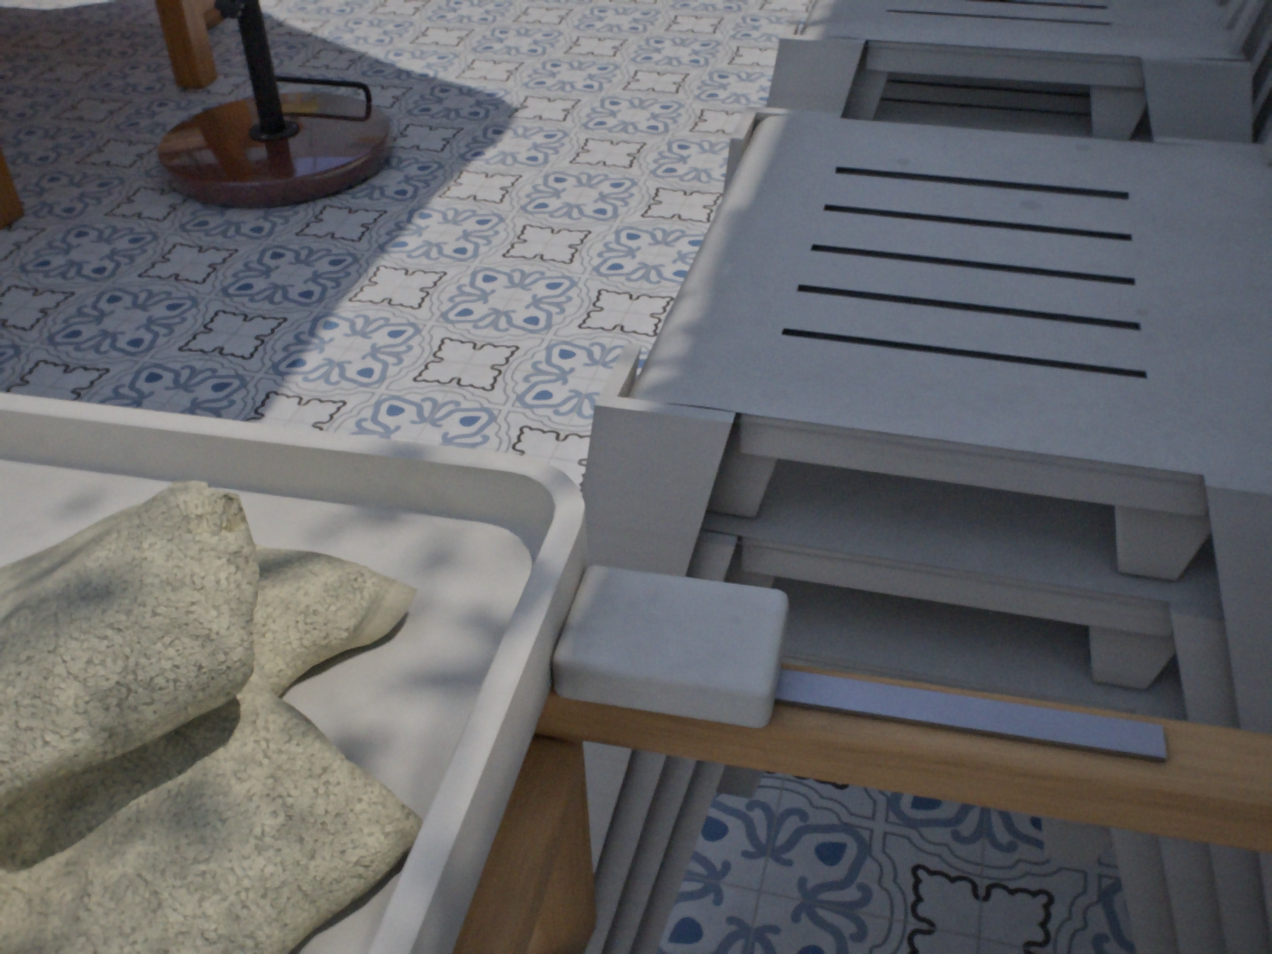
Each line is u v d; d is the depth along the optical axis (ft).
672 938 3.708
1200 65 3.161
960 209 2.585
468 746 1.022
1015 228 2.557
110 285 6.990
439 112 8.870
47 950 0.915
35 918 0.946
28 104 9.223
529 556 1.321
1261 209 2.516
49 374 6.275
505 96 9.073
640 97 8.983
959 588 2.111
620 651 1.178
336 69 9.619
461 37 10.120
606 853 2.603
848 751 1.197
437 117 8.797
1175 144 2.779
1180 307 2.267
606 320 6.536
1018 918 3.728
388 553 1.331
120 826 0.970
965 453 1.942
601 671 1.170
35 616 0.951
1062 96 3.736
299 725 1.010
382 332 6.504
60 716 0.904
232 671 0.939
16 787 0.903
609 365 6.192
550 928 1.516
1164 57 3.197
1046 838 2.486
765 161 2.772
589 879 1.507
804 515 2.186
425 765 1.105
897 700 1.206
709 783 2.527
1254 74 3.494
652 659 1.169
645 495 2.095
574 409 5.899
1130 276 2.363
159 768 0.997
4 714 0.907
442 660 1.205
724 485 2.152
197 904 0.916
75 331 6.602
